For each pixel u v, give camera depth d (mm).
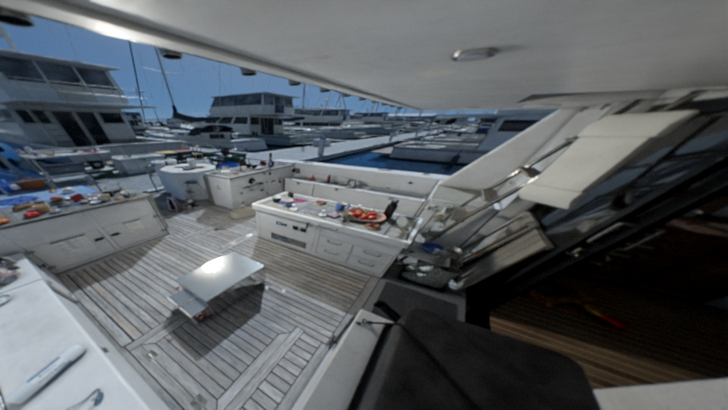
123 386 762
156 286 1669
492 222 1845
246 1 247
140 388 911
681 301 1586
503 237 1510
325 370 596
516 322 1401
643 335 1323
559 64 483
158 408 855
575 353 1214
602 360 1179
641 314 1472
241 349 1215
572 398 342
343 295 1604
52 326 980
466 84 734
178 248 2173
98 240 1881
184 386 1041
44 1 242
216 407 967
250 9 264
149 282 1710
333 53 426
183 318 1401
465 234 2037
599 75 582
